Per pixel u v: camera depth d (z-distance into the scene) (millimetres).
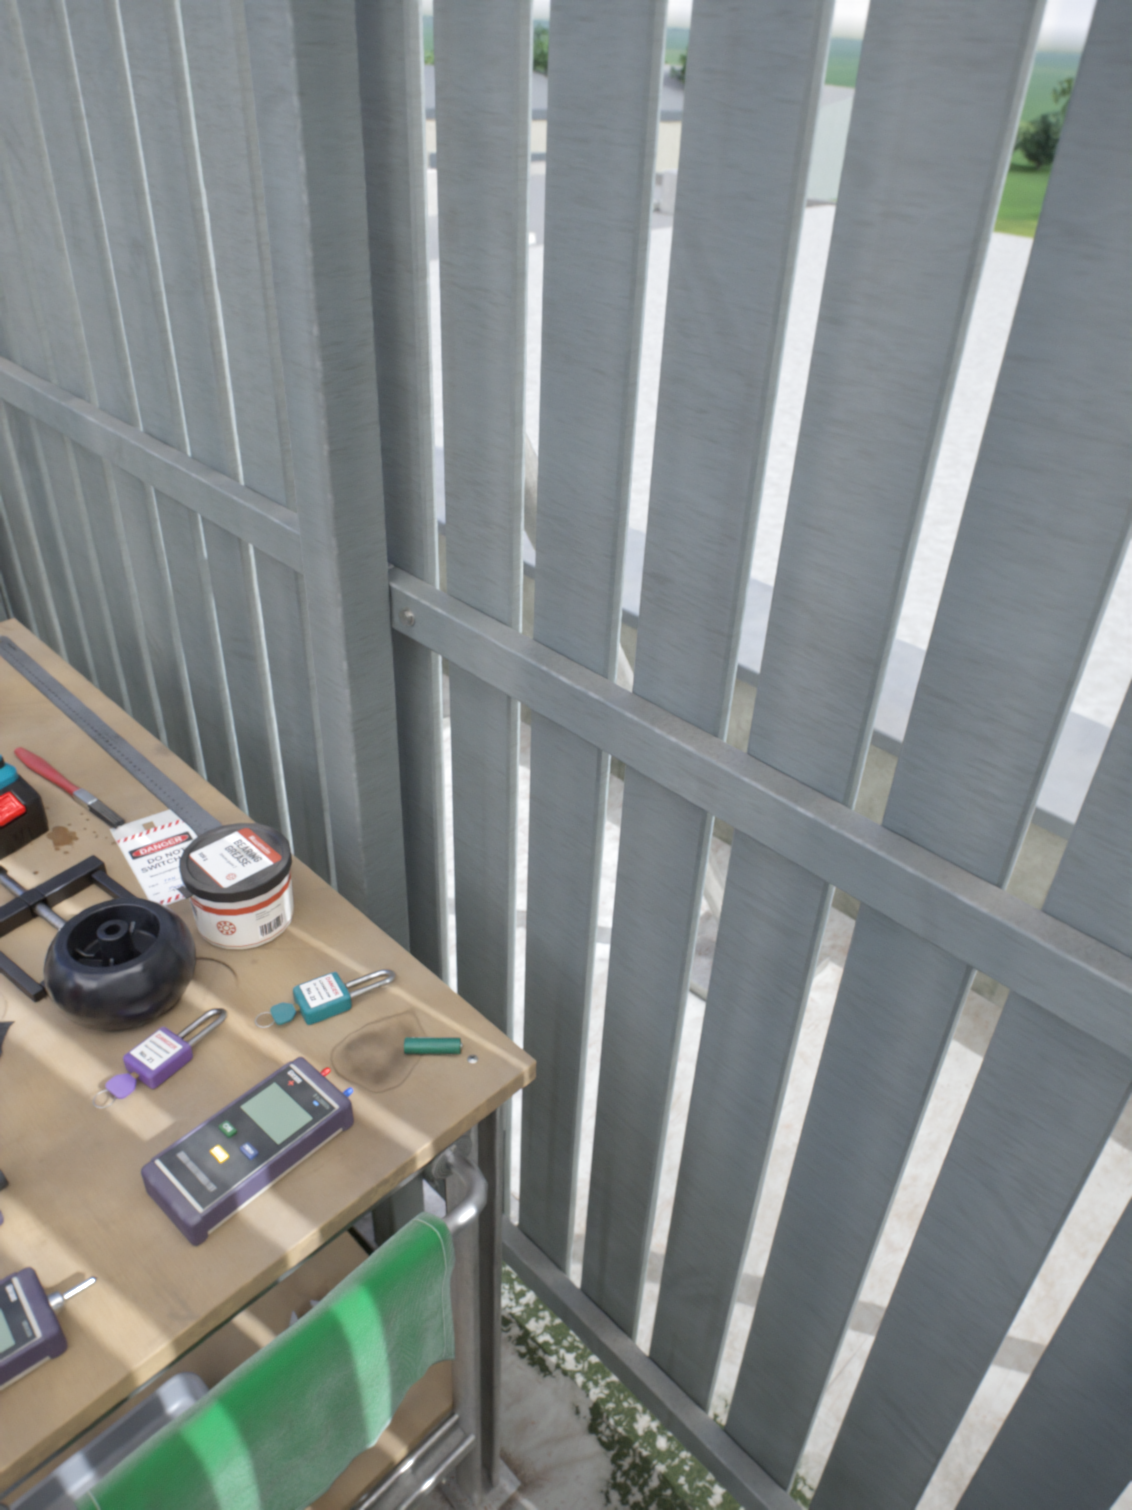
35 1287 740
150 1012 938
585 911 1082
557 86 729
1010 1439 928
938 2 546
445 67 793
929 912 733
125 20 1061
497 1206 1067
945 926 728
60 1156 856
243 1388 756
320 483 958
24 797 1142
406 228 888
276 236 865
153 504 1469
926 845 751
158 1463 717
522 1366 1558
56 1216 815
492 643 971
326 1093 878
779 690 792
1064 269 551
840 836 764
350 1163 862
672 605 836
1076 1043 725
